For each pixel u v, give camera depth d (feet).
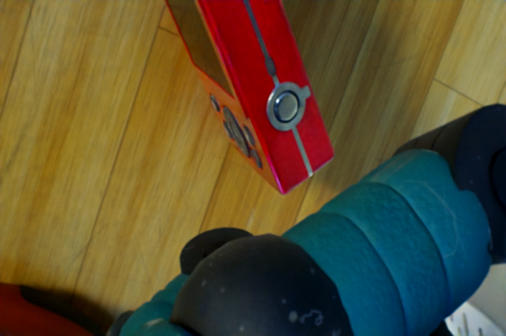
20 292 0.688
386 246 0.188
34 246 0.730
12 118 0.678
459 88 0.914
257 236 0.192
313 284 0.175
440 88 0.900
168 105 0.744
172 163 0.769
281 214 0.855
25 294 0.689
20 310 0.676
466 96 0.924
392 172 0.207
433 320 0.197
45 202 0.720
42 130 0.695
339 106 0.841
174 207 0.787
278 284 0.171
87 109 0.708
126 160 0.744
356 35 0.819
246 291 0.170
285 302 0.168
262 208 0.840
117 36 0.697
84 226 0.747
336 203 0.204
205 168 0.789
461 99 0.922
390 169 0.209
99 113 0.714
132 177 0.753
